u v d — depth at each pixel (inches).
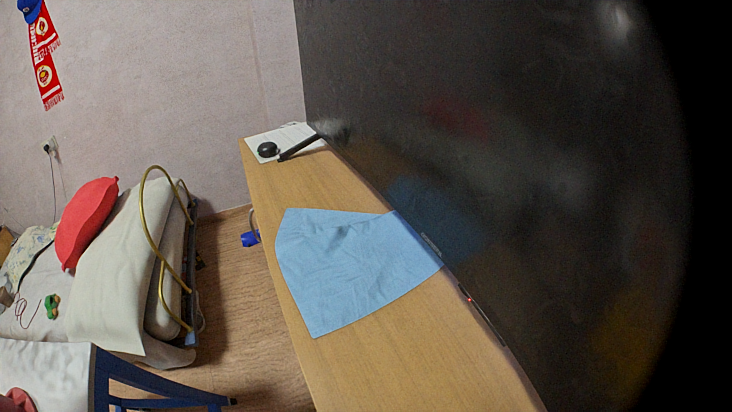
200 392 18.54
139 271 23.32
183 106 42.27
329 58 14.78
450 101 6.78
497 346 6.99
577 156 2.70
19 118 24.90
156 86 37.82
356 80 12.58
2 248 29.26
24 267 24.73
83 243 24.93
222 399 22.45
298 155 24.43
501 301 5.90
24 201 34.82
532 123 3.91
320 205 17.58
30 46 18.03
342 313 10.58
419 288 10.97
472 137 6.35
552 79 2.78
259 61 36.53
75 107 32.12
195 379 28.70
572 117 2.57
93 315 17.46
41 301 20.93
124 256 23.72
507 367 5.88
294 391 27.29
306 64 19.37
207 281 45.88
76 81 29.32
